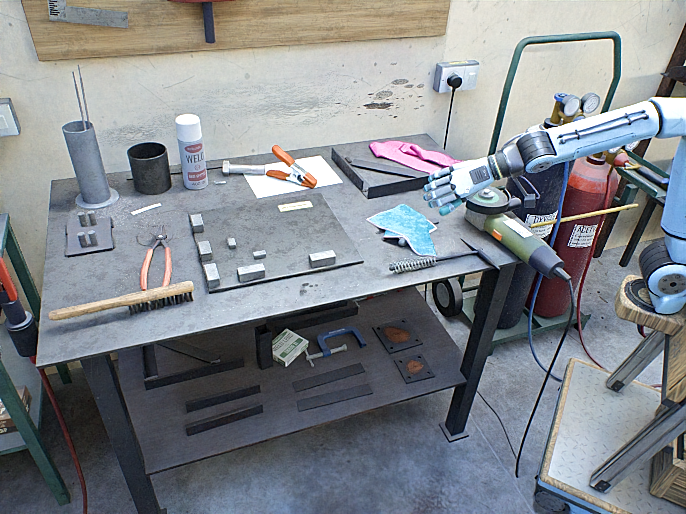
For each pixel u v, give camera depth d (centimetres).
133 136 162.3
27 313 113.6
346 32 164.0
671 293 141.3
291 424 156.5
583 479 162.4
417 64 181.4
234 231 136.4
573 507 162.8
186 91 159.8
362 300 199.5
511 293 212.0
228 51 157.2
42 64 142.5
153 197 148.8
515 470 168.1
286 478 176.5
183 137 142.9
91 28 139.6
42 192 162.7
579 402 184.9
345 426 193.1
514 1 180.1
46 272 122.3
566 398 185.9
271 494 172.0
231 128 171.7
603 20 197.4
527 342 229.9
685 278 137.7
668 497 157.3
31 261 174.8
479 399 205.2
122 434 129.7
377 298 200.8
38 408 154.5
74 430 186.6
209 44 152.1
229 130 171.9
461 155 212.0
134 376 167.3
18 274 168.3
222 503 169.0
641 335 236.5
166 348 176.8
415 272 128.6
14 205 162.0
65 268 123.7
